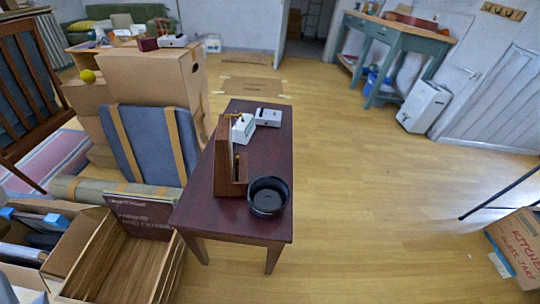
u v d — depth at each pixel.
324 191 1.205
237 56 3.054
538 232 0.770
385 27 1.736
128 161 0.997
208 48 3.231
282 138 0.780
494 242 0.924
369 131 1.780
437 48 1.586
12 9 1.656
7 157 0.809
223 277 0.805
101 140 1.114
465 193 1.287
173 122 0.861
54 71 0.989
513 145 1.751
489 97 1.382
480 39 1.293
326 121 1.835
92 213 0.948
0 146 0.778
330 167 1.370
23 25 0.725
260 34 3.142
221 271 0.822
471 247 0.971
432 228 1.054
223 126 0.436
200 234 0.542
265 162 0.670
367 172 1.365
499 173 1.506
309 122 1.792
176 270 0.728
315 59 3.472
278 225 0.502
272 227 0.496
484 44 1.264
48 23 1.999
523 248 0.825
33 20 0.761
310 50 4.011
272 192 0.556
